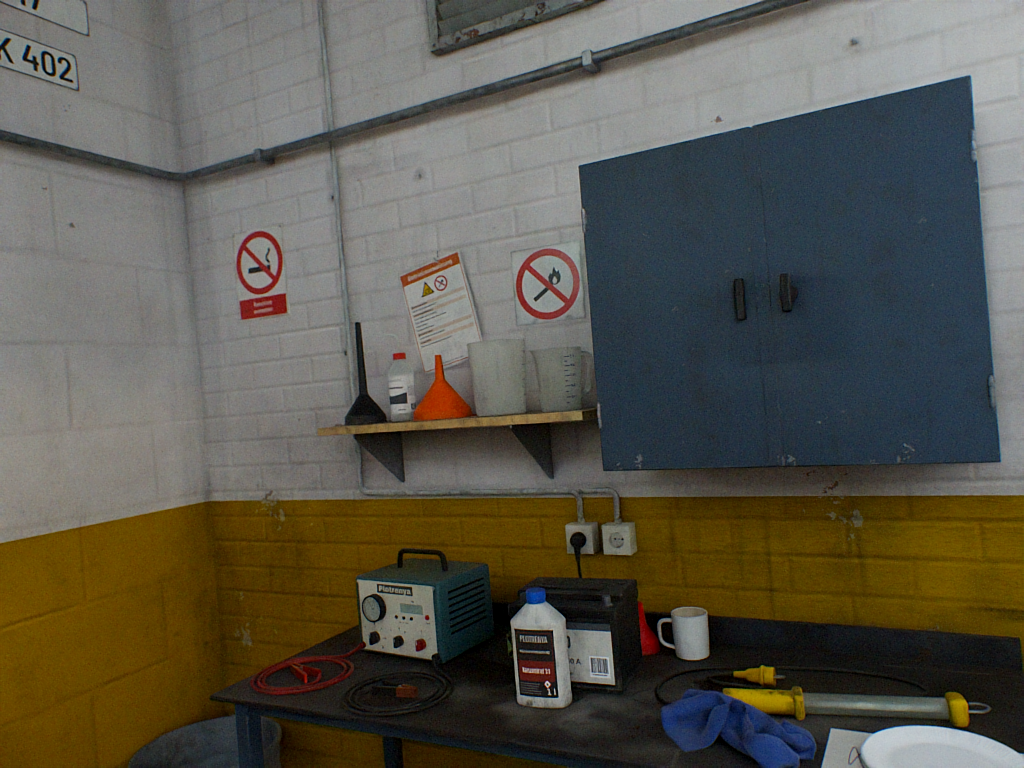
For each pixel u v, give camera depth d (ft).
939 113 4.406
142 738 7.816
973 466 5.250
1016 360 5.115
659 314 5.200
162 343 8.325
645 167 5.207
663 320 5.189
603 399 5.410
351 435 7.731
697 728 4.578
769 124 4.829
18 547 6.902
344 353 7.732
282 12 7.927
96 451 7.591
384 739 7.339
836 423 4.715
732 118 5.892
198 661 8.445
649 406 5.257
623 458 5.359
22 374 7.035
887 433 4.588
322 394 7.885
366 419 6.920
